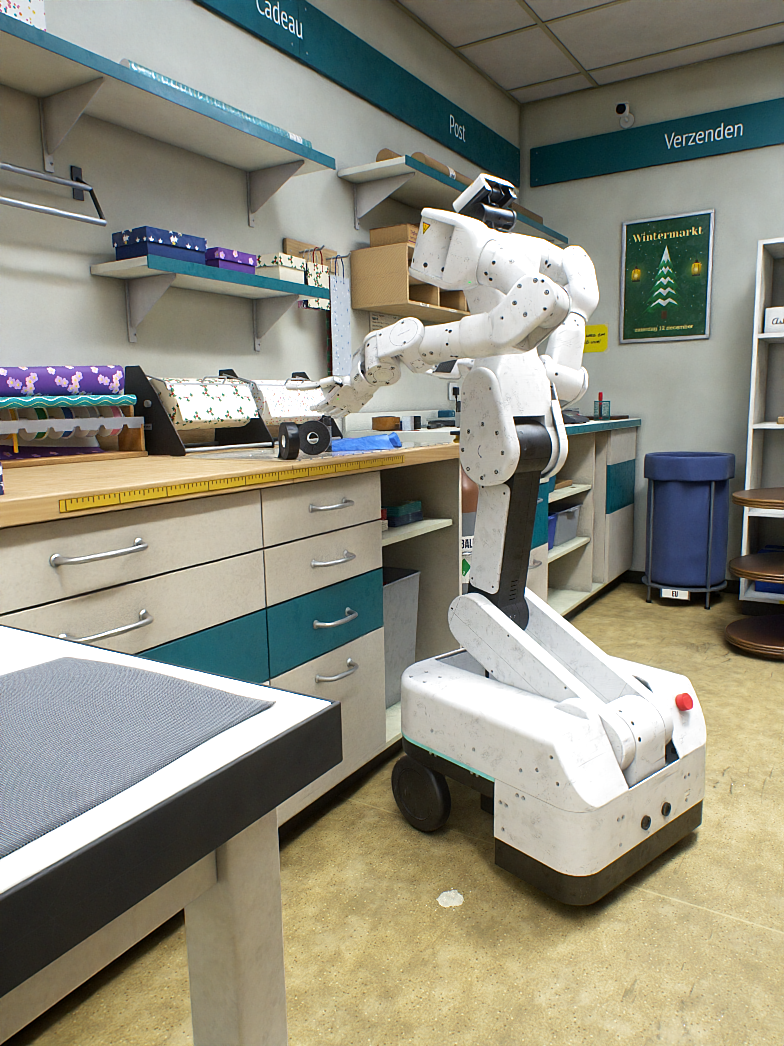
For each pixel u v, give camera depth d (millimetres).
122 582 1296
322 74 2776
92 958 296
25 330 1878
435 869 1699
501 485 1767
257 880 365
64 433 1841
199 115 1998
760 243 3347
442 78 3521
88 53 1680
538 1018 1283
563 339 1815
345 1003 1324
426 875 1678
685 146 3841
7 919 231
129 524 1300
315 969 1405
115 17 2034
